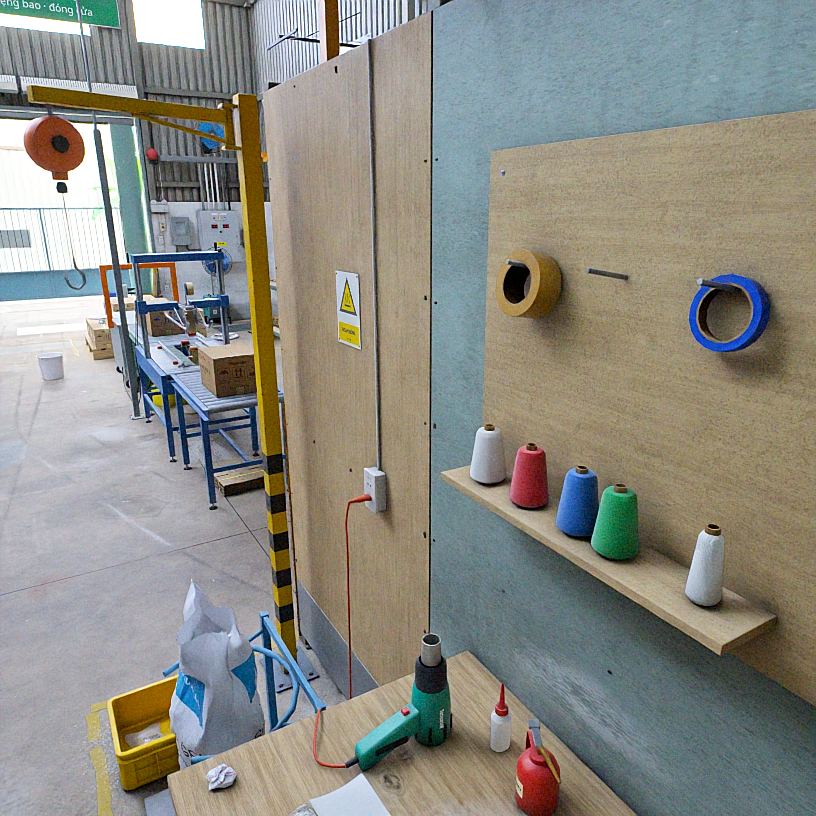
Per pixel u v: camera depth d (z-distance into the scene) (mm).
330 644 2458
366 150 1585
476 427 1364
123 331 5592
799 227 720
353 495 2018
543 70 1034
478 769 1207
